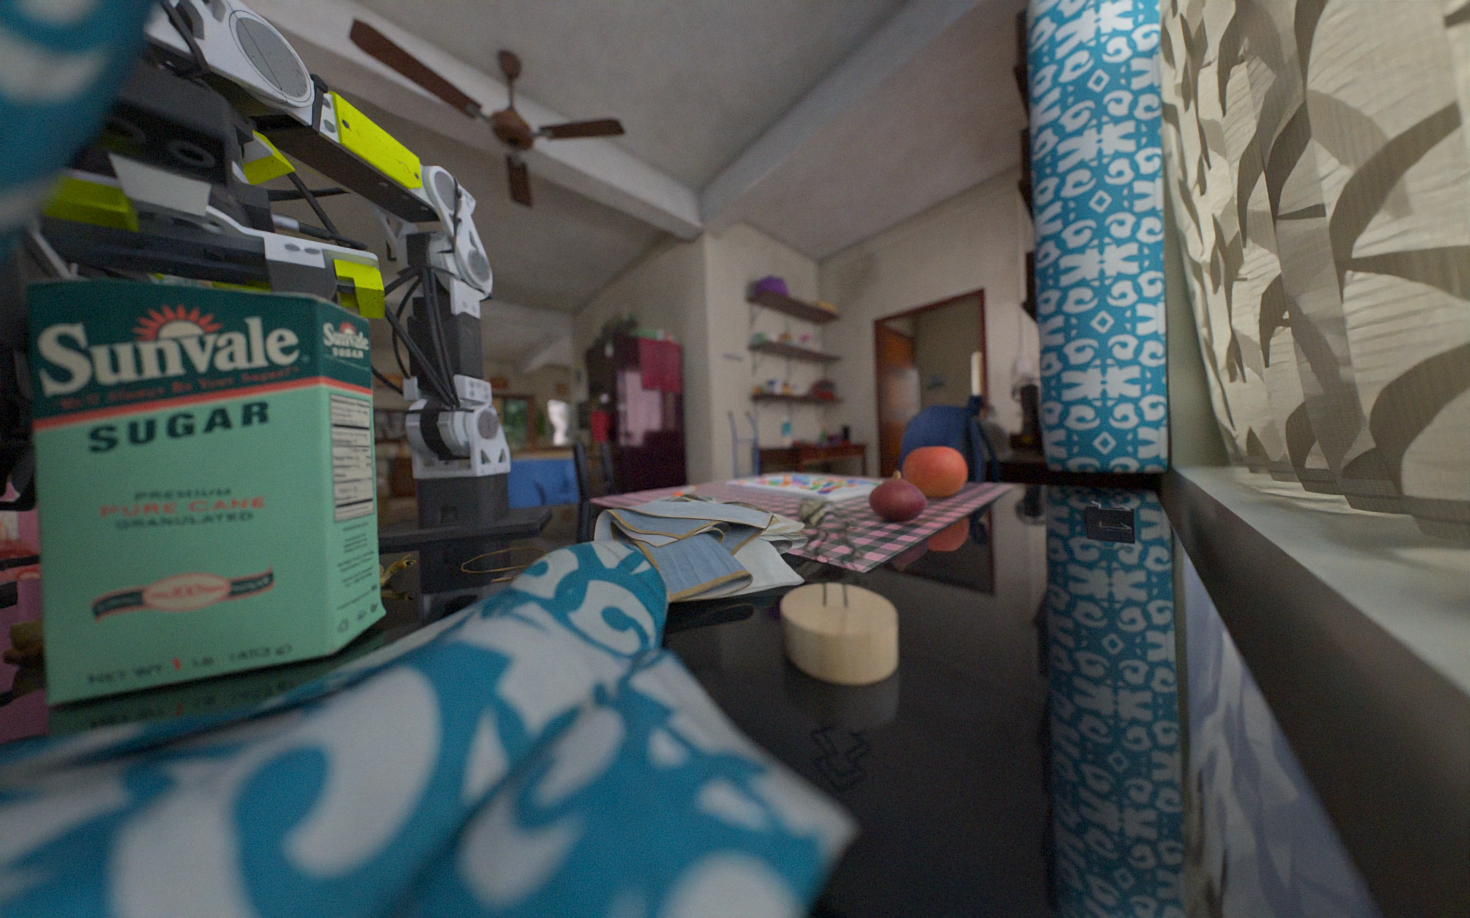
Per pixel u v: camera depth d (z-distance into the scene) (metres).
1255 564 0.246
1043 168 0.640
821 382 3.787
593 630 0.156
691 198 2.857
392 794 0.067
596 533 0.288
